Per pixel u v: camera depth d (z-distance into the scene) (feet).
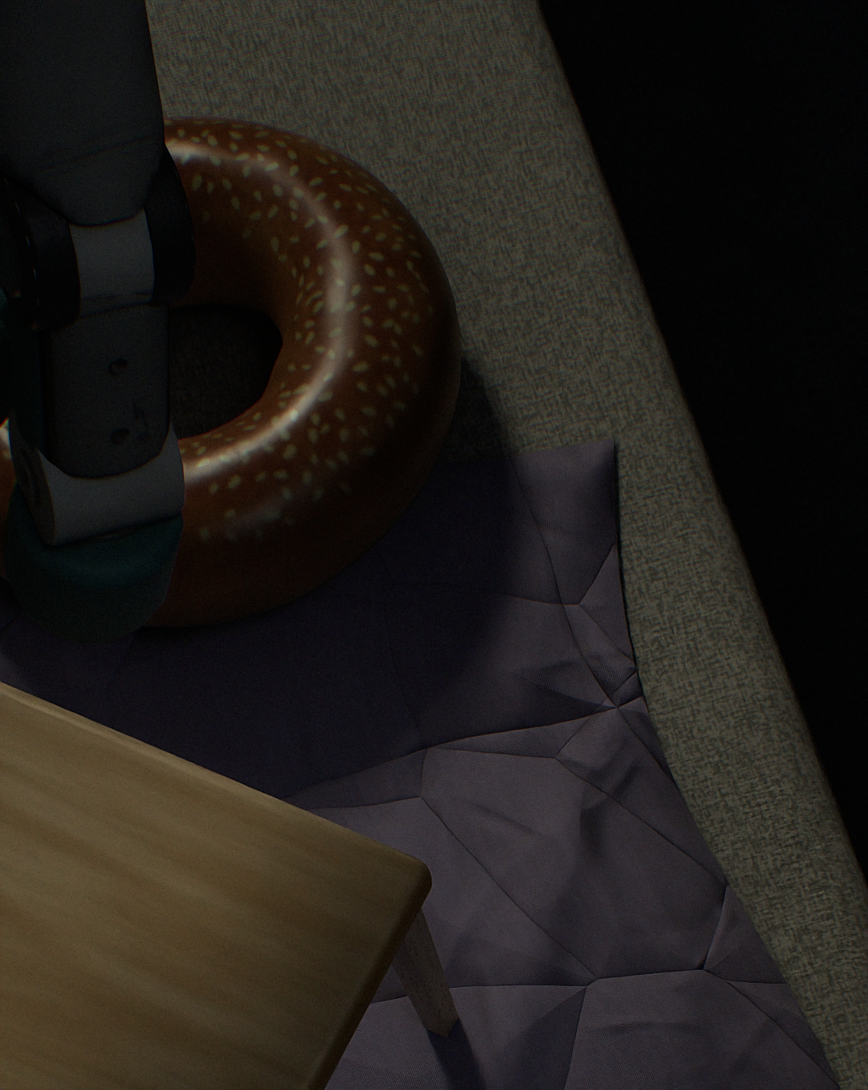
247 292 1.574
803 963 1.451
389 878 1.261
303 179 1.539
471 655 1.534
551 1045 1.444
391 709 1.528
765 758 1.498
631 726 1.508
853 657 4.783
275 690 1.539
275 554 1.472
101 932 1.264
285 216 1.535
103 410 0.944
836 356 5.012
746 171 5.183
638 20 5.338
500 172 1.660
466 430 1.595
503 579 1.550
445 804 1.503
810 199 5.144
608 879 1.475
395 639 1.543
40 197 0.874
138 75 0.869
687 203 5.170
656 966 1.454
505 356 1.611
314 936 1.253
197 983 1.250
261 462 1.465
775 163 5.182
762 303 5.071
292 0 1.724
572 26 5.349
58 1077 1.239
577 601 1.540
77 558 1.009
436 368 1.509
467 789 1.504
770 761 1.497
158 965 1.255
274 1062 1.232
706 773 1.498
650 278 5.117
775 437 4.963
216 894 1.266
